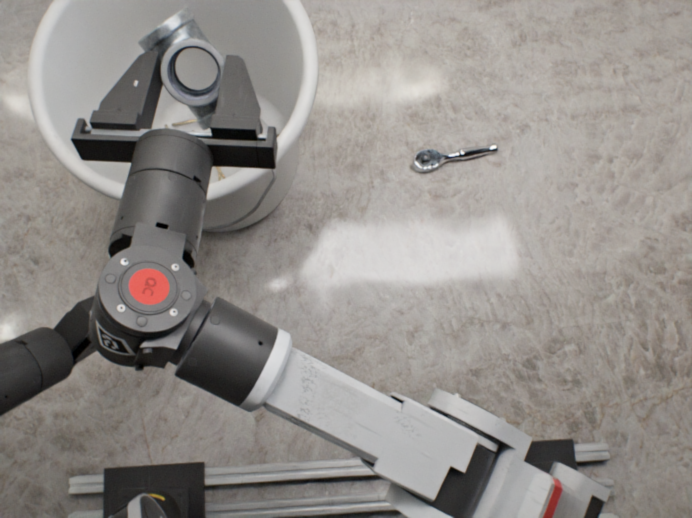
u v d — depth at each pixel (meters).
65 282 0.857
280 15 0.665
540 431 0.816
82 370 0.832
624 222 0.873
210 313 0.380
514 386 0.827
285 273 0.859
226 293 0.853
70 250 0.866
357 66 0.922
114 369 0.833
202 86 0.895
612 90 0.913
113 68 0.750
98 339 0.388
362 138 0.899
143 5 0.711
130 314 0.355
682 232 0.870
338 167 0.890
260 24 0.724
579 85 0.915
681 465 0.807
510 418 0.819
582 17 0.938
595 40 0.930
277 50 0.741
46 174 0.888
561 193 0.882
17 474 0.806
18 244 0.868
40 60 0.624
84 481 0.784
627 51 0.926
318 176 0.887
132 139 0.446
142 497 0.656
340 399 0.404
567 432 0.815
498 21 0.936
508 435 0.446
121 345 0.374
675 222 0.873
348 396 0.405
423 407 0.417
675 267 0.860
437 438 0.416
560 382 0.828
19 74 0.920
